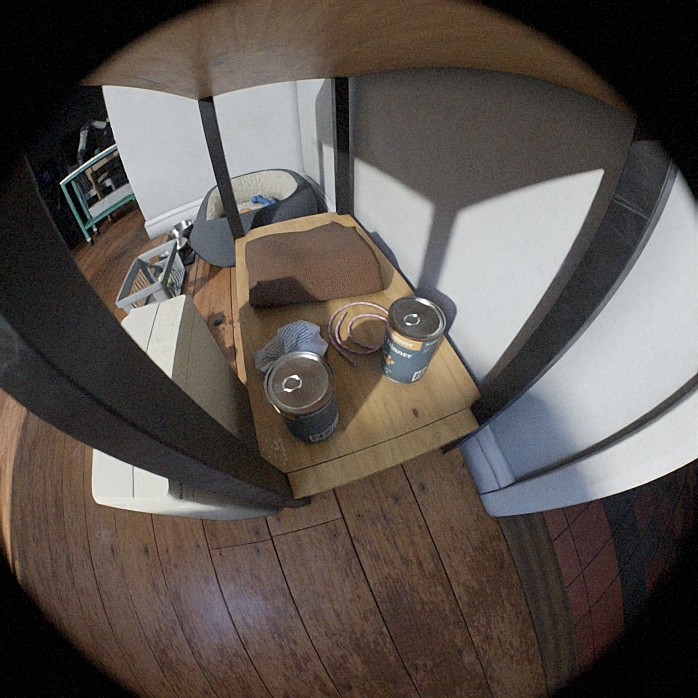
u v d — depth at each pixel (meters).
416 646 0.280
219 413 0.307
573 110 0.076
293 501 0.331
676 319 0.075
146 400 0.077
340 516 0.442
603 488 0.164
